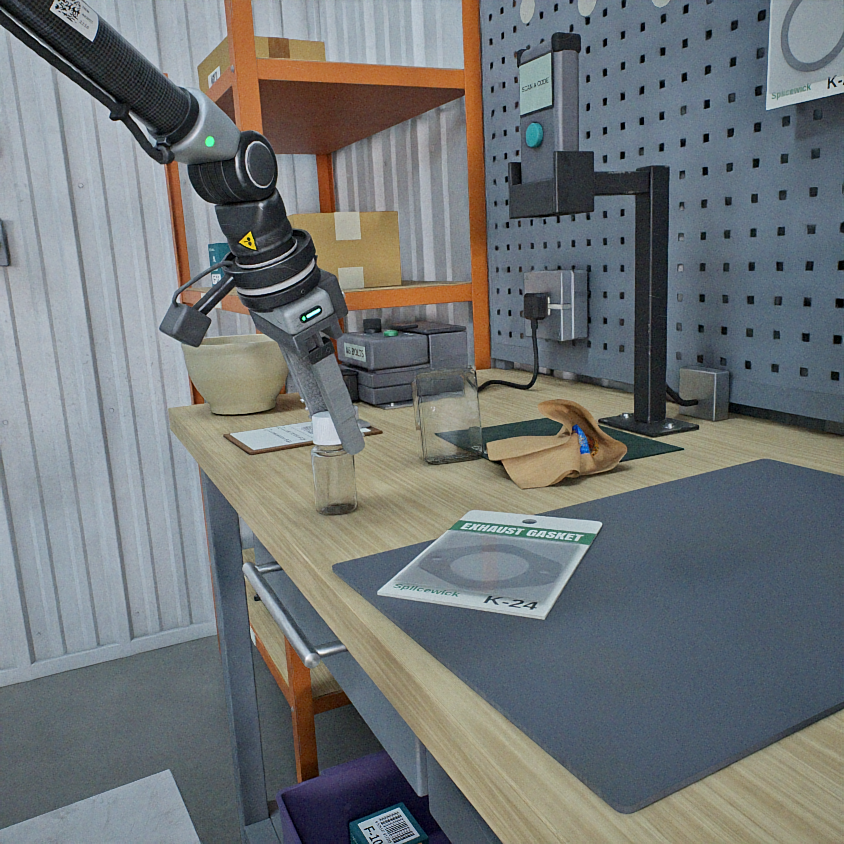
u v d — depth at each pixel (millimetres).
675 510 632
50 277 2081
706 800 309
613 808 307
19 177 2007
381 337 1152
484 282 1496
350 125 1743
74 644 2263
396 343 1140
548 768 333
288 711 1987
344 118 1652
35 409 2118
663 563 529
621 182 855
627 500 663
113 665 2266
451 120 1599
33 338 2087
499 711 374
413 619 466
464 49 1401
